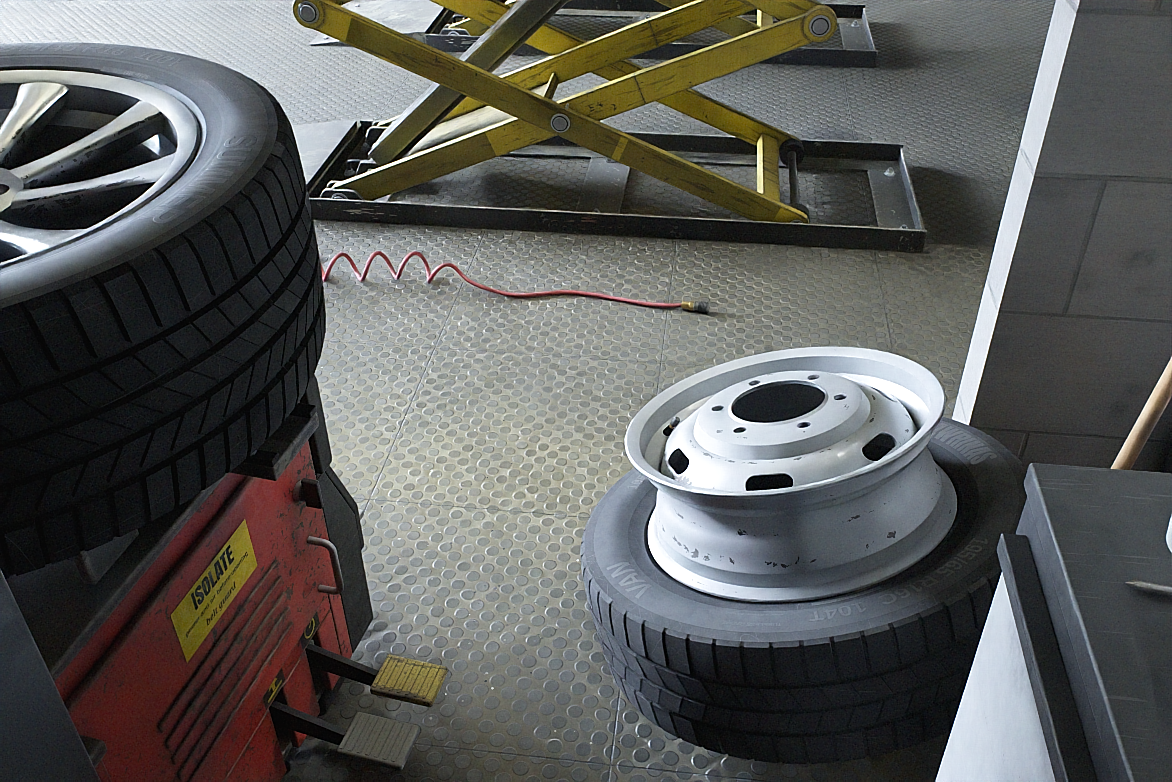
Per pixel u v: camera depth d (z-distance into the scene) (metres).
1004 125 3.335
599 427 2.124
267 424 1.000
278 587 1.313
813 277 2.591
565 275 2.607
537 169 3.098
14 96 1.166
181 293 0.854
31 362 0.778
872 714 1.278
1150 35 1.361
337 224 2.830
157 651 1.088
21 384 0.781
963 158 3.140
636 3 4.249
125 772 1.066
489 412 2.166
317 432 1.368
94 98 1.154
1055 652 0.823
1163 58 1.375
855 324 2.421
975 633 1.286
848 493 1.306
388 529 1.893
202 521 1.157
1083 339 1.632
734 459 1.399
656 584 1.435
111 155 1.085
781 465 1.361
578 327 2.419
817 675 1.259
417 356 2.330
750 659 1.274
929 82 3.638
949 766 1.134
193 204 0.883
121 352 0.832
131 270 0.817
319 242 2.751
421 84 3.655
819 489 1.285
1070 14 1.379
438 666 1.471
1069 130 1.446
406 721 1.567
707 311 2.459
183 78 1.128
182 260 0.845
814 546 1.340
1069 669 0.803
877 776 1.488
